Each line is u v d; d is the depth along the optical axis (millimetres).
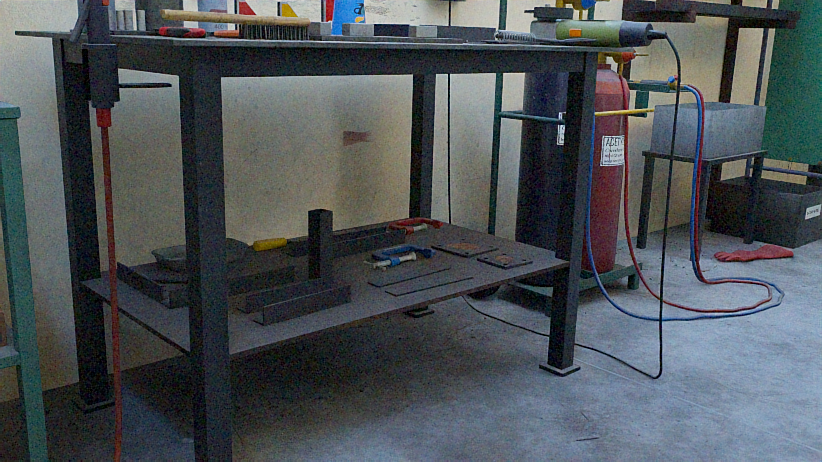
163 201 2054
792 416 1925
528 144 2557
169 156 2041
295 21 1394
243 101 2153
